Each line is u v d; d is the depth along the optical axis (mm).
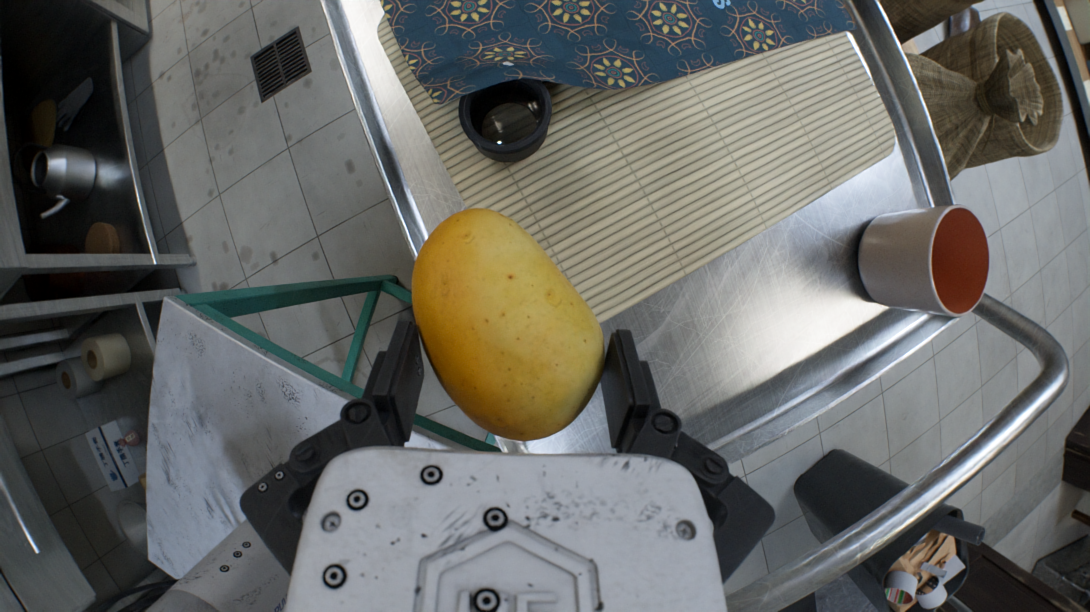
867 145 264
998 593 869
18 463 410
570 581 73
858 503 871
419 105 260
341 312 1079
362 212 1054
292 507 99
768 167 266
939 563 680
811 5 251
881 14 233
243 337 344
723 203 269
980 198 1058
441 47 248
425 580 70
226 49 992
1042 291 1098
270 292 501
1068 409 1162
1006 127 539
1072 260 1086
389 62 260
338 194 1048
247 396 335
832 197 272
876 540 162
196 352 331
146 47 976
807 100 261
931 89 495
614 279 273
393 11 250
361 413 119
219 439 340
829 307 280
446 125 262
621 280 273
